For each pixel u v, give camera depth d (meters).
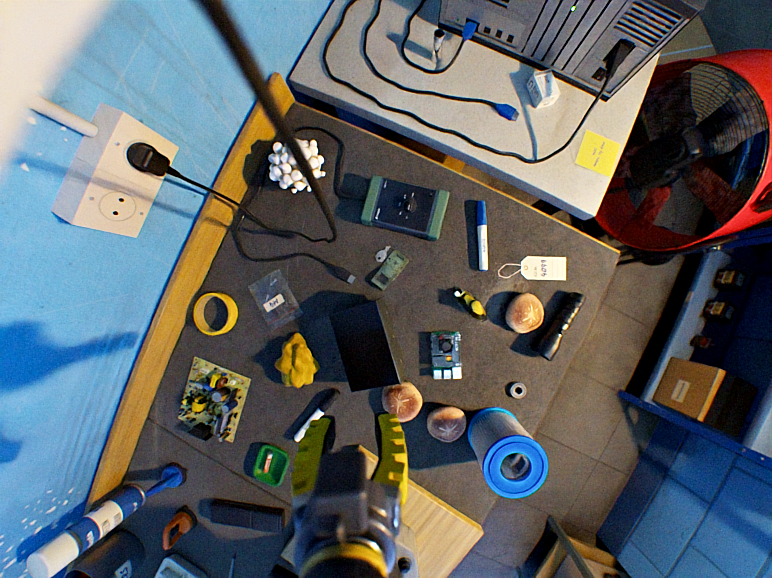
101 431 0.419
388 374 0.392
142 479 0.482
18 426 0.285
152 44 0.256
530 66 0.427
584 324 0.436
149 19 0.241
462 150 0.433
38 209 0.231
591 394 1.194
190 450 0.476
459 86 0.434
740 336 0.995
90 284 0.313
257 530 0.466
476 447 0.398
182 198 0.387
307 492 0.122
